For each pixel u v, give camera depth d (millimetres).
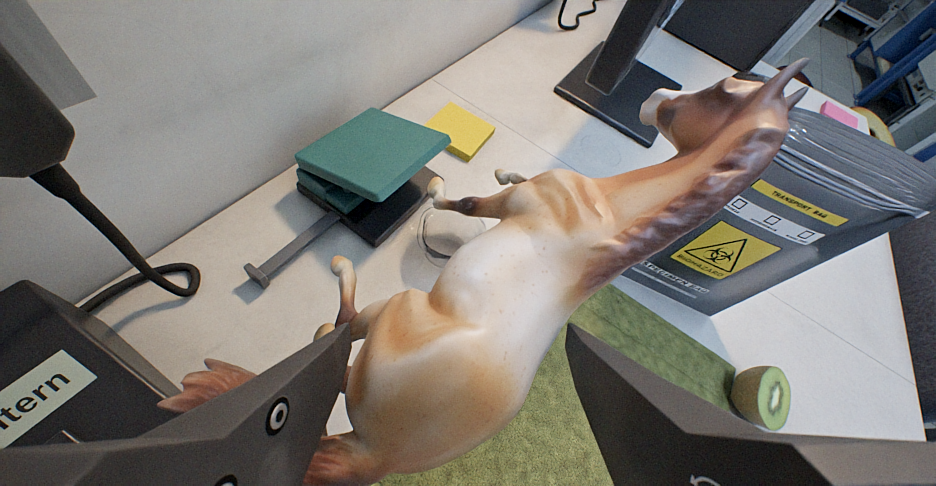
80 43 197
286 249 323
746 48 770
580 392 111
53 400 191
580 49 687
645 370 92
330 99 385
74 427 192
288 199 367
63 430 187
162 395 213
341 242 355
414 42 452
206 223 333
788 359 406
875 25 3601
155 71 235
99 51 206
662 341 376
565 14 755
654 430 77
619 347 360
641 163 539
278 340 295
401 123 371
